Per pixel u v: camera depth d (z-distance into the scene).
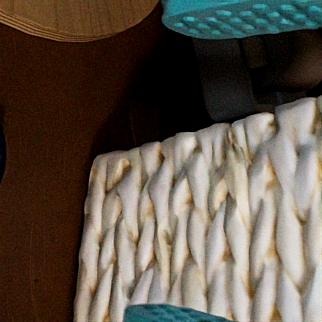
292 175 0.214
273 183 0.223
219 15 0.100
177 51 0.409
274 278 0.205
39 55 0.290
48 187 0.278
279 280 0.203
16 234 0.255
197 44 0.422
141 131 0.353
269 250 0.210
